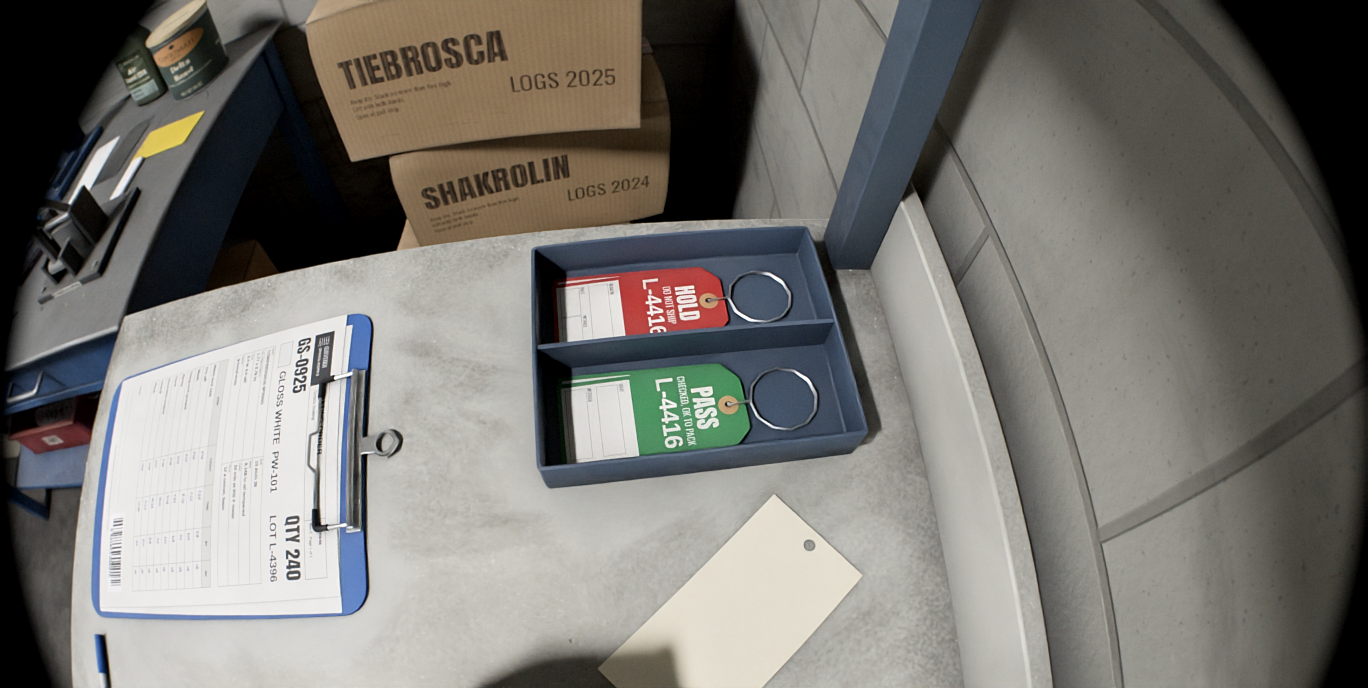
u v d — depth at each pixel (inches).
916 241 15.26
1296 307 5.15
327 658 13.21
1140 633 9.10
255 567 13.75
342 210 48.10
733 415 16.12
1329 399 4.66
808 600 14.55
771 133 33.64
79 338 18.62
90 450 14.61
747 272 17.91
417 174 29.79
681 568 14.81
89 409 40.09
